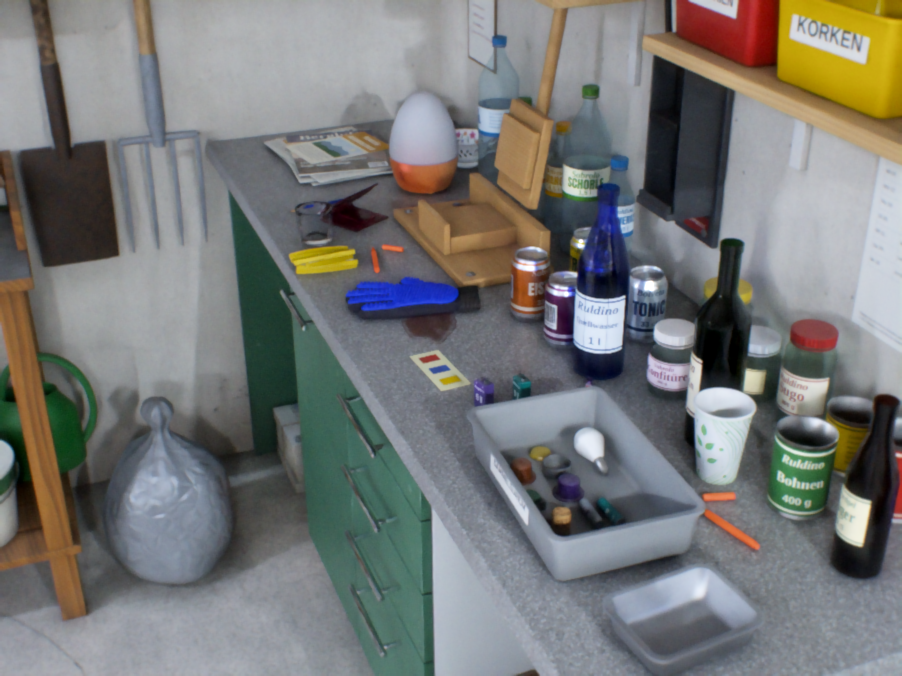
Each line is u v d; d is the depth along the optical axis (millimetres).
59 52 2627
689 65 1512
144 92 2659
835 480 1541
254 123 2867
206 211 2858
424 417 1688
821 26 1297
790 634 1280
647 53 2030
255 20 2759
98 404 3037
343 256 2150
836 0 1389
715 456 1509
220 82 2792
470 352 1862
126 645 2573
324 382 2237
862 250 1594
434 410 1705
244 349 3096
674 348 1685
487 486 1533
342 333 1924
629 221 2069
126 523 2646
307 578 2772
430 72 2980
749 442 1624
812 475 1431
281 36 2798
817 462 1423
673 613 1307
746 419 1482
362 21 2856
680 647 1259
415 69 2962
